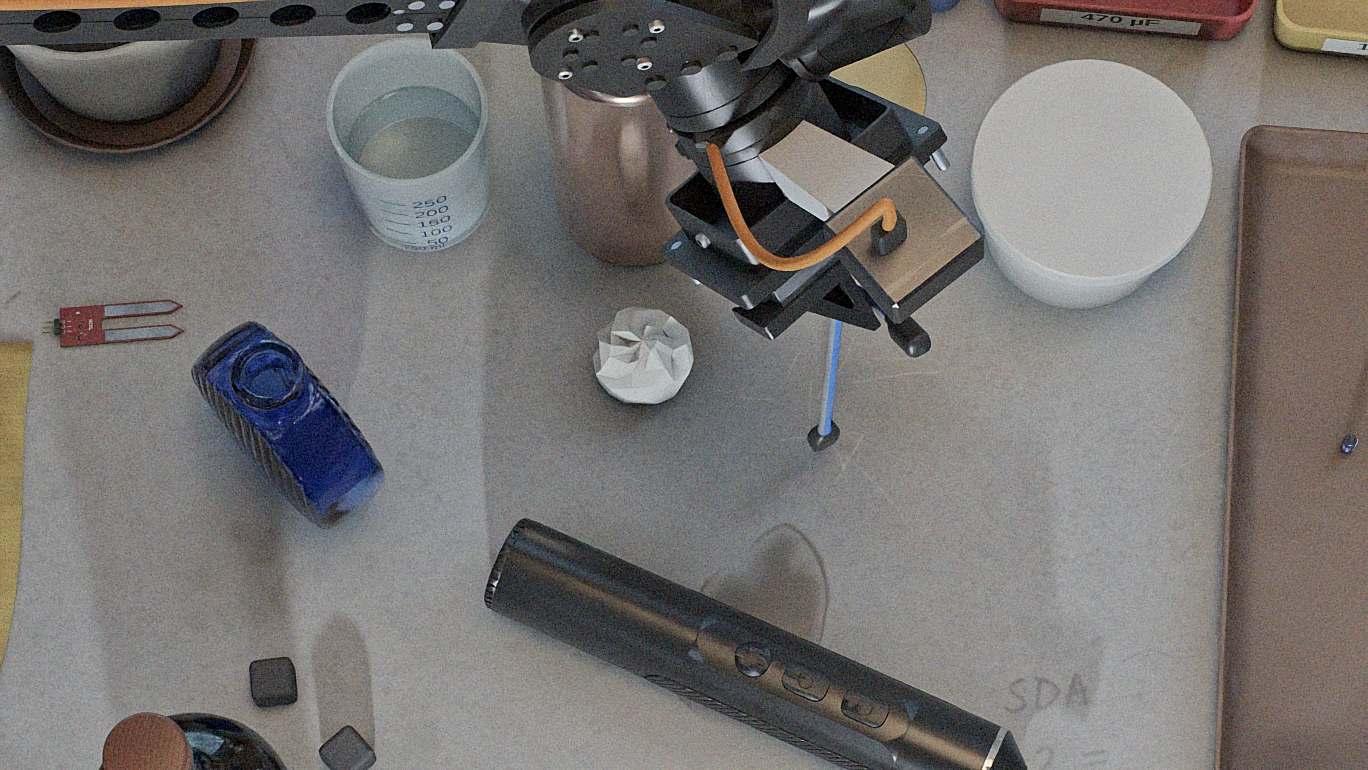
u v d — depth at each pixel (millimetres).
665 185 1490
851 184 1165
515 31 1151
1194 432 1545
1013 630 1515
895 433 1548
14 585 1531
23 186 1600
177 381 1564
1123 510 1533
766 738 1501
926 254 1143
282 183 1597
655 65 1163
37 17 1069
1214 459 1541
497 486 1544
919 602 1521
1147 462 1541
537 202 1591
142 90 1555
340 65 1618
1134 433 1546
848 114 1291
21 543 1539
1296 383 1548
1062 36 1615
